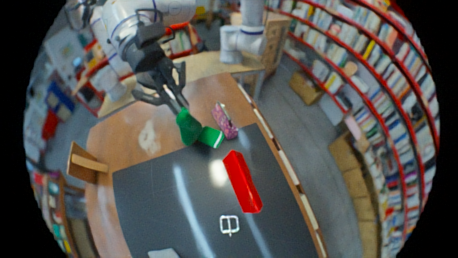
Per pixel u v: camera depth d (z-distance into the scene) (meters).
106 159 0.330
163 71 0.183
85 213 0.543
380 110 0.571
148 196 0.286
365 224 0.551
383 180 0.506
